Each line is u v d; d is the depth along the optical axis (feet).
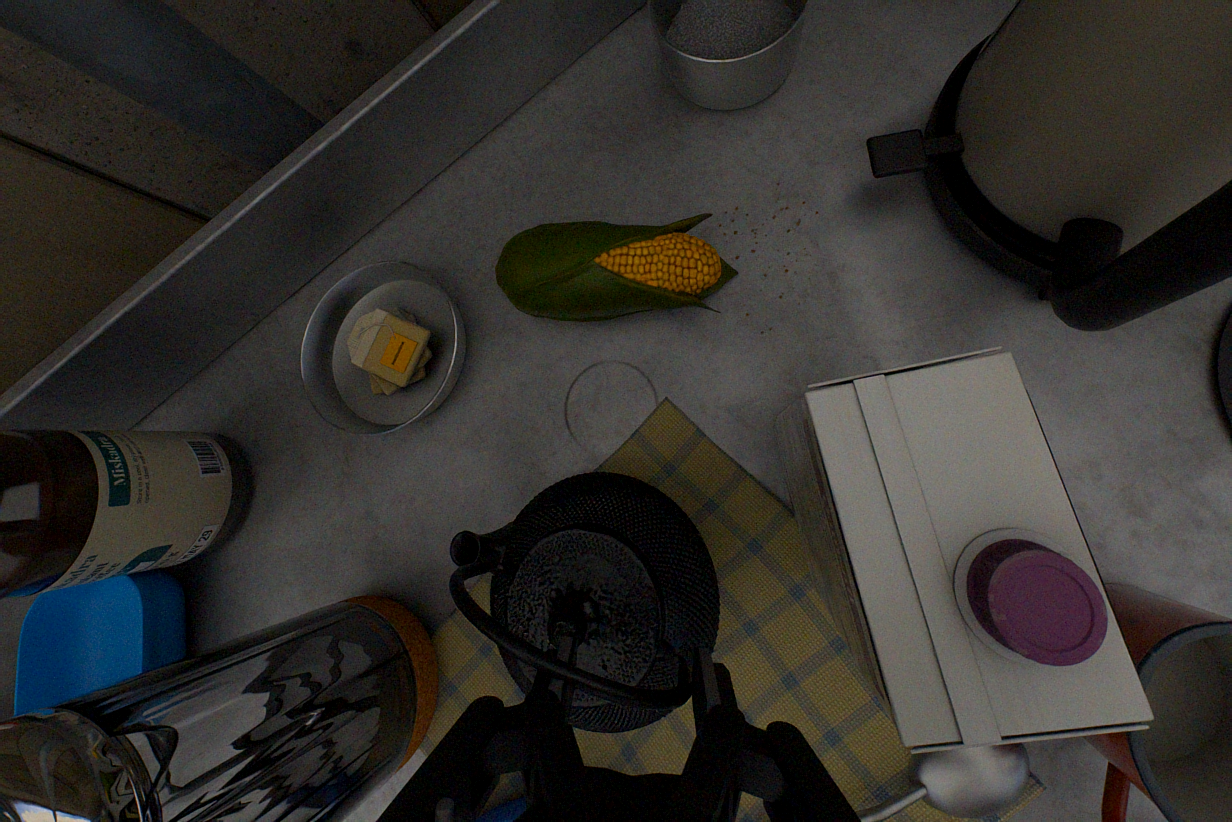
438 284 1.261
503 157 1.405
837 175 1.208
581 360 1.237
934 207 1.148
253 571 1.291
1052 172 0.864
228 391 1.422
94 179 1.580
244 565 1.299
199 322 1.322
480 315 1.317
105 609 1.325
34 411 1.227
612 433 1.184
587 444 1.191
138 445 1.138
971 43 1.211
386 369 1.247
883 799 0.939
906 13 1.260
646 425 1.166
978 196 1.037
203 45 1.147
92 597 1.316
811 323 1.148
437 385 1.288
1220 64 0.611
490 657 1.130
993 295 1.086
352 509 1.273
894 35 1.254
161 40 1.064
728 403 1.147
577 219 1.320
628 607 0.880
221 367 1.444
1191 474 0.953
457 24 1.156
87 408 1.314
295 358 1.401
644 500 0.992
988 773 0.888
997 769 0.889
